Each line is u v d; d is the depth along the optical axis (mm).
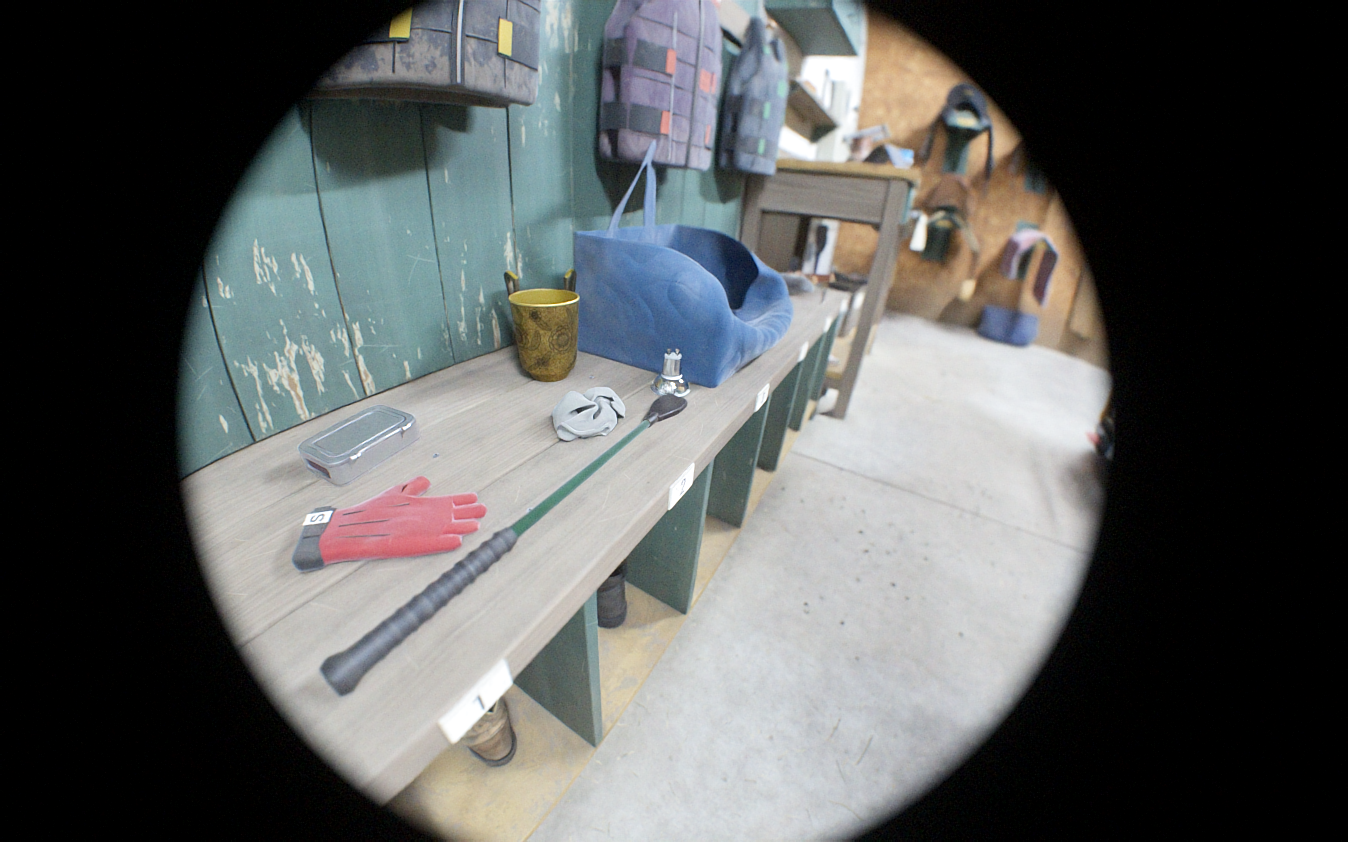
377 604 259
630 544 352
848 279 2278
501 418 488
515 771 472
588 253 598
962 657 689
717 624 767
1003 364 2219
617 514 352
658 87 642
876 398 1695
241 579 258
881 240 1216
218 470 365
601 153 693
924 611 788
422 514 319
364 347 493
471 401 524
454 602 267
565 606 286
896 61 2430
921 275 2952
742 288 838
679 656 708
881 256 1235
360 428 404
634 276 569
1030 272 2518
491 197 581
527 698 560
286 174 355
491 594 275
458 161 519
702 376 586
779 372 667
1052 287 2461
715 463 853
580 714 475
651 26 580
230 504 326
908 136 2622
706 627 761
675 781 531
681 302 560
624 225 866
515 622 258
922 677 662
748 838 461
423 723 197
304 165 367
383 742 184
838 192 1237
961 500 1110
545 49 561
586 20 599
